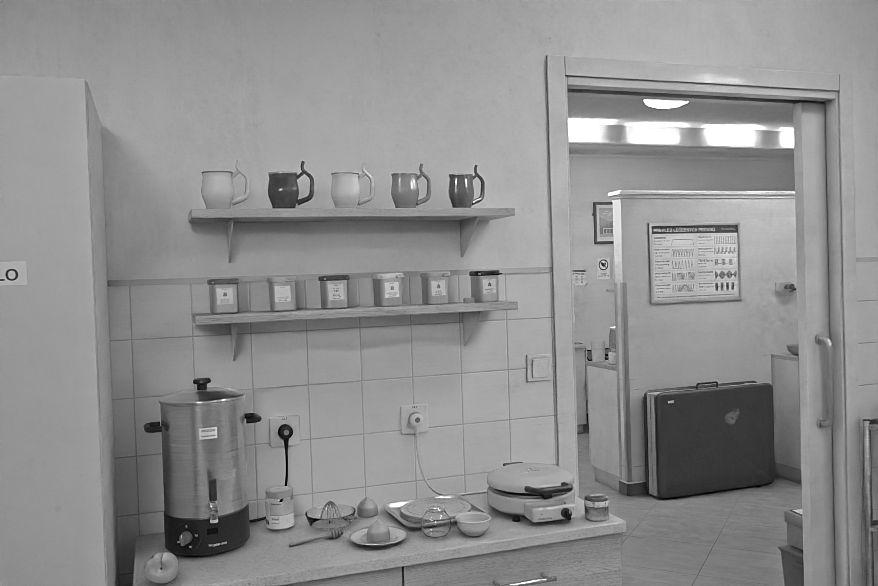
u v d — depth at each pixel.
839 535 2.899
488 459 2.423
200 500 1.892
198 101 2.140
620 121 7.909
